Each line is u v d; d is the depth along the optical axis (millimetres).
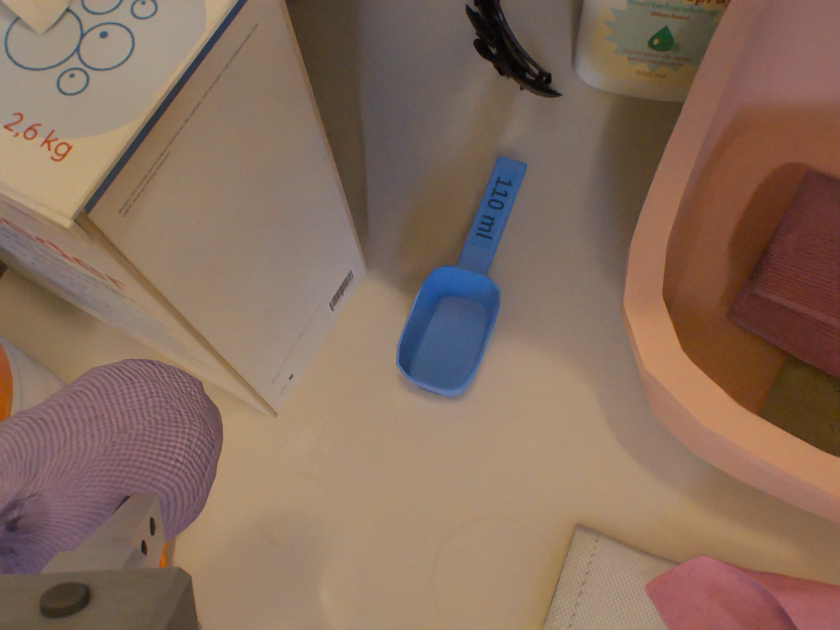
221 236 335
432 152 551
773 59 472
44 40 266
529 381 496
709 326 496
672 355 358
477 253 489
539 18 580
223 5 266
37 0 261
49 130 255
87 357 519
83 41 265
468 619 455
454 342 506
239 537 477
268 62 306
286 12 302
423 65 574
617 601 443
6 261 505
